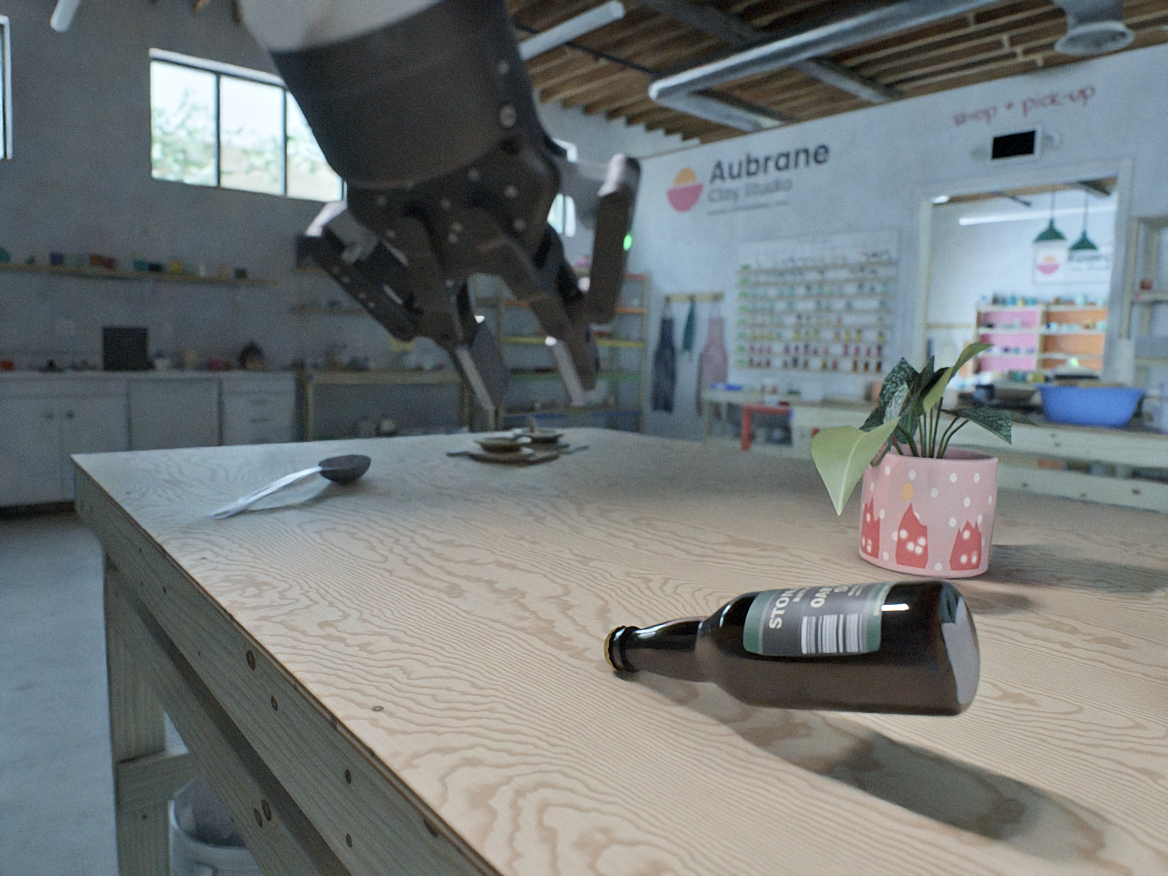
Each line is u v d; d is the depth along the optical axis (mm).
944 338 12022
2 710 2304
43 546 4102
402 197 280
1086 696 510
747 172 6859
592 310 300
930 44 5836
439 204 279
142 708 1469
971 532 772
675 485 1274
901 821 368
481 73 233
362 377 5962
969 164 5387
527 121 255
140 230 5419
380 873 432
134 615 1204
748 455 1669
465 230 275
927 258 5773
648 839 350
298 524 926
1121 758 429
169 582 811
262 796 731
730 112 6471
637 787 392
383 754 416
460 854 353
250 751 804
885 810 377
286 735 543
